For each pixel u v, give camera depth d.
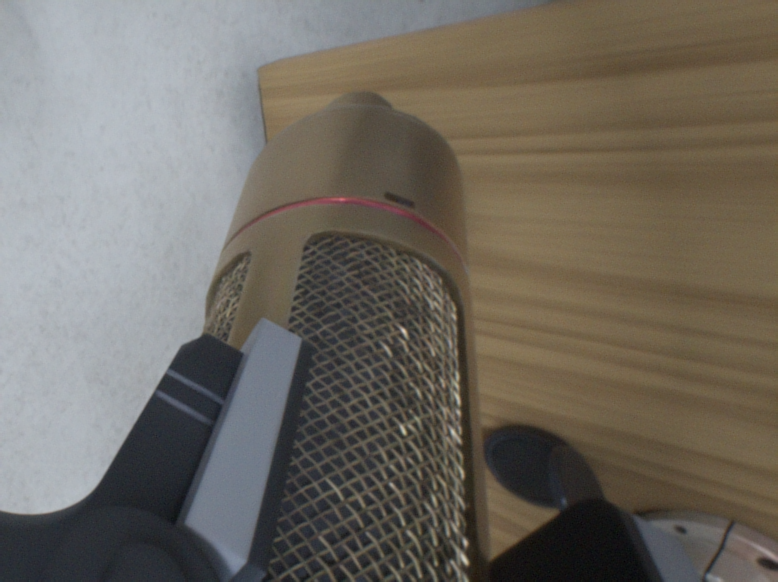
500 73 0.306
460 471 0.080
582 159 0.294
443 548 0.071
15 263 0.390
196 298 0.489
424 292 0.095
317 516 0.068
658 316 0.297
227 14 0.434
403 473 0.073
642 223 0.285
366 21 0.518
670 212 0.275
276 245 0.104
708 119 0.250
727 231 0.261
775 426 0.279
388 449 0.076
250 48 0.454
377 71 0.360
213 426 0.056
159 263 0.458
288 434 0.052
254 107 0.471
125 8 0.387
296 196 0.112
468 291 0.104
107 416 0.468
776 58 0.227
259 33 0.455
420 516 0.071
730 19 0.232
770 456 0.285
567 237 0.315
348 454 0.075
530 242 0.332
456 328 0.097
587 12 0.267
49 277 0.407
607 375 0.330
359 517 0.068
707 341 0.285
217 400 0.059
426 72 0.336
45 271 0.404
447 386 0.087
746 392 0.282
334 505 0.069
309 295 0.094
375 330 0.088
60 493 0.461
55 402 0.437
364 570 0.064
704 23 0.238
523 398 0.379
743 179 0.250
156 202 0.441
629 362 0.318
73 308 0.424
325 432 0.077
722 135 0.249
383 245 0.101
